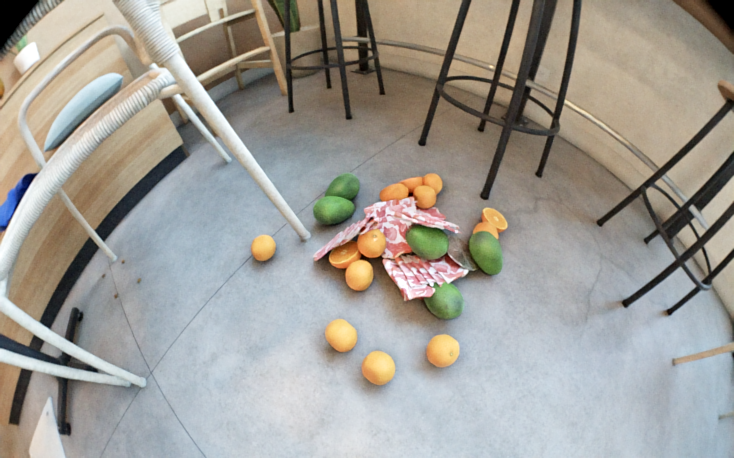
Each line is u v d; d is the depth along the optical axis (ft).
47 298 1.544
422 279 1.561
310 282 1.802
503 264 1.828
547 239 1.925
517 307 1.692
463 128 2.590
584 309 1.668
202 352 1.616
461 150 2.389
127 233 2.171
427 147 2.399
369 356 1.427
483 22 1.924
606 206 2.146
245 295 1.779
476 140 2.485
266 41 2.261
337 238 1.703
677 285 1.733
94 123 0.793
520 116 2.629
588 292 1.724
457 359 1.571
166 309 1.756
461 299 1.510
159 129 1.988
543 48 1.590
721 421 0.952
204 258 1.930
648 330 1.558
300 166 2.319
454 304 1.481
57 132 0.825
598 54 1.287
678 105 0.873
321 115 2.762
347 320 1.688
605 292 1.720
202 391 1.507
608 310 1.655
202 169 2.472
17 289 1.016
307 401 1.494
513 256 1.856
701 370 1.301
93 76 1.040
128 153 1.826
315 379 1.546
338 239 1.649
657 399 1.304
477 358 1.568
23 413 1.140
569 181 2.269
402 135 2.497
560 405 1.409
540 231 1.958
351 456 1.364
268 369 1.571
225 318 1.713
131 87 0.955
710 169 0.966
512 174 2.252
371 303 1.730
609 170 2.463
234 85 3.515
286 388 1.525
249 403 1.485
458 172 2.235
